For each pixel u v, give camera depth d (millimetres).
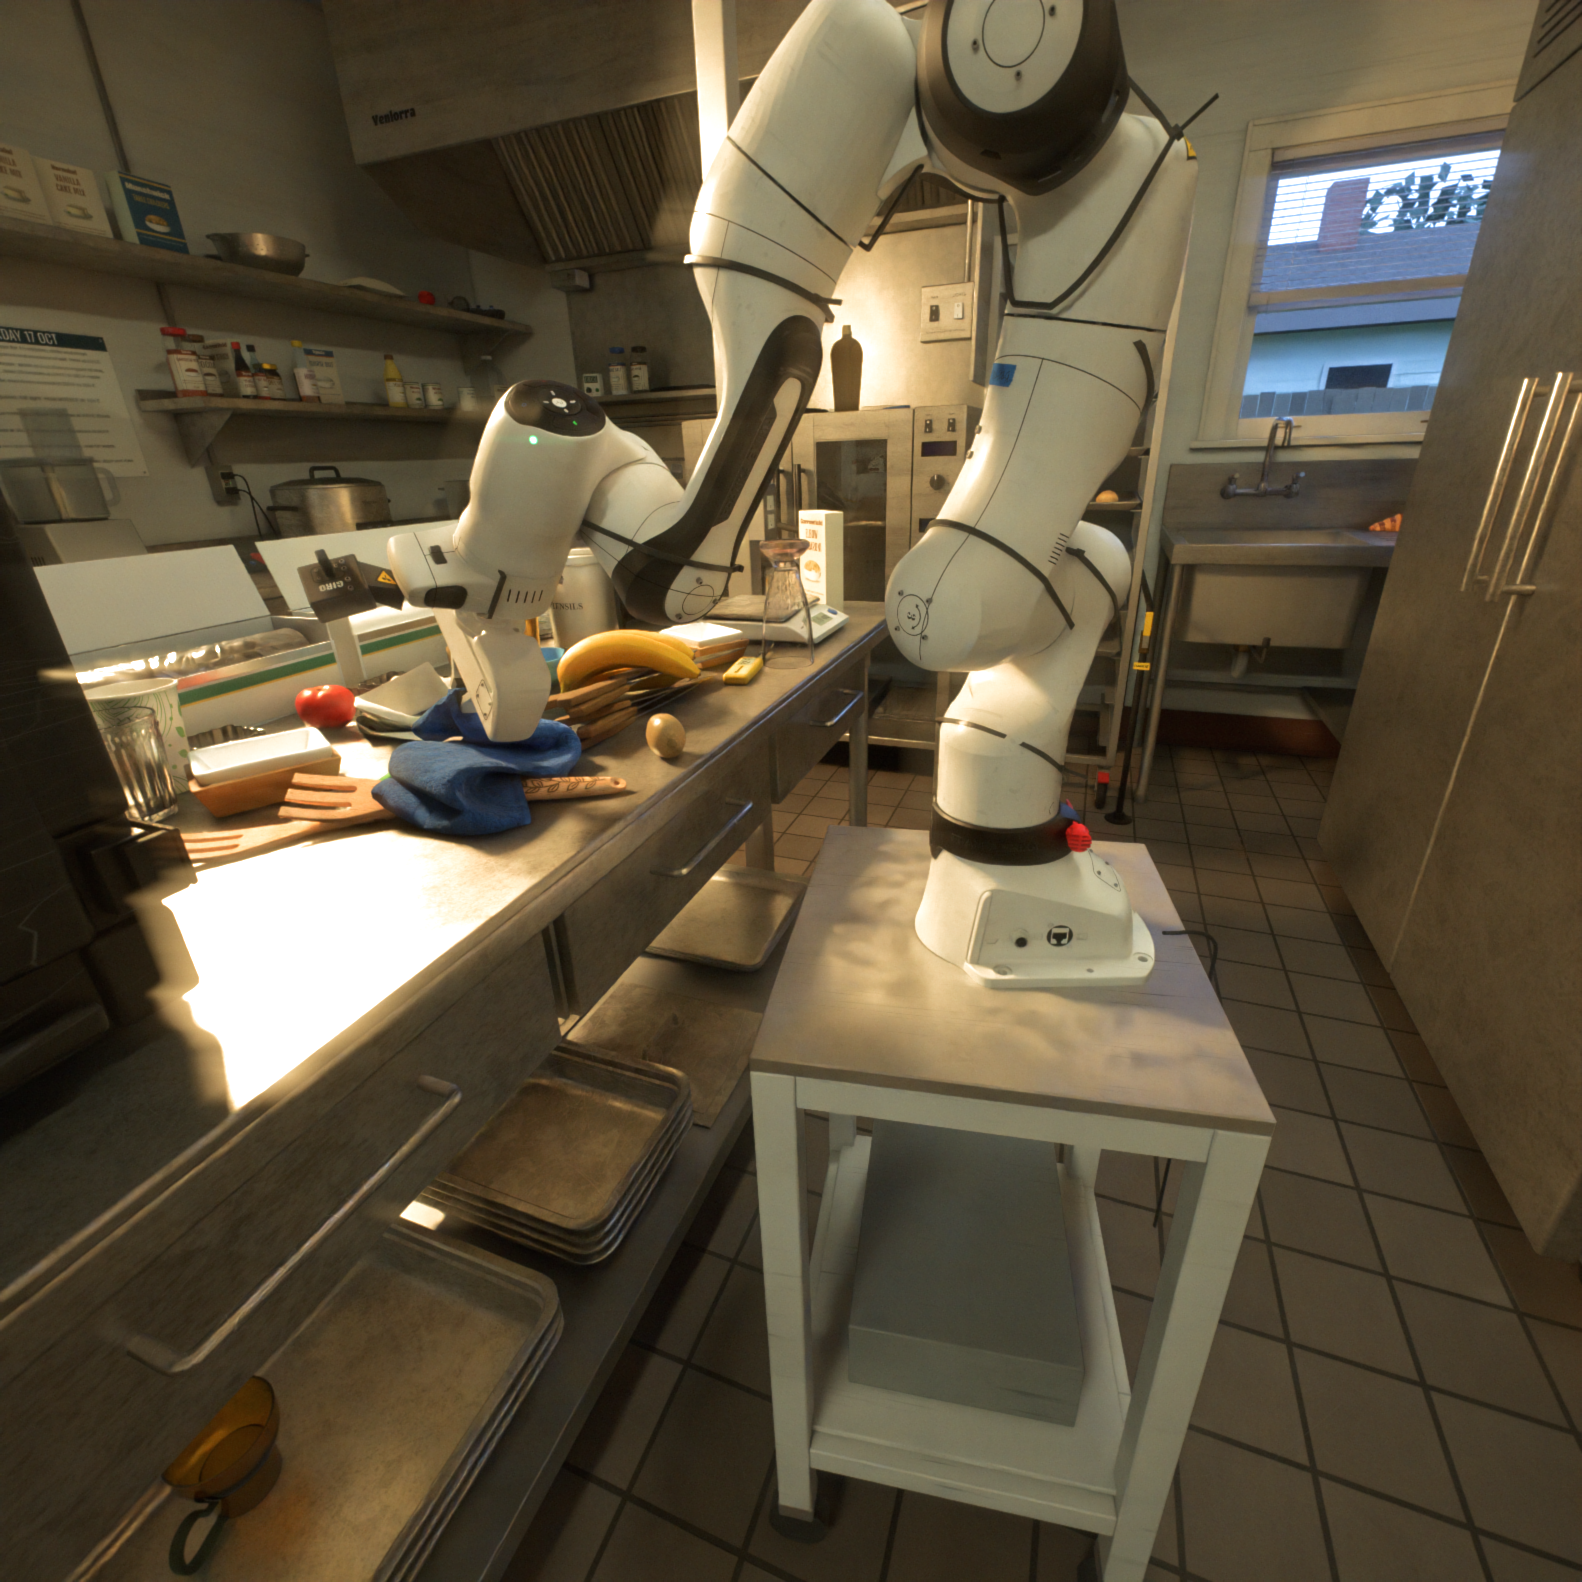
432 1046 532
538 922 598
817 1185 1350
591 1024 1380
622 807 720
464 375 3667
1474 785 1364
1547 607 1210
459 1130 567
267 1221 430
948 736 672
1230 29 2425
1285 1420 1004
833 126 472
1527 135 1455
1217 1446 980
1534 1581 856
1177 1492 939
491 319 3356
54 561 2004
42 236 1947
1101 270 476
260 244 2476
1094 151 437
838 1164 1133
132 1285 367
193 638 1011
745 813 908
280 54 2735
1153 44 2501
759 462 579
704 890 1776
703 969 1527
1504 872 1240
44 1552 345
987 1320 827
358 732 953
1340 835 1992
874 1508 934
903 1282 867
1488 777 1321
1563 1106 1038
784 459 2527
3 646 354
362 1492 728
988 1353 798
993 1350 799
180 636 996
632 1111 1120
